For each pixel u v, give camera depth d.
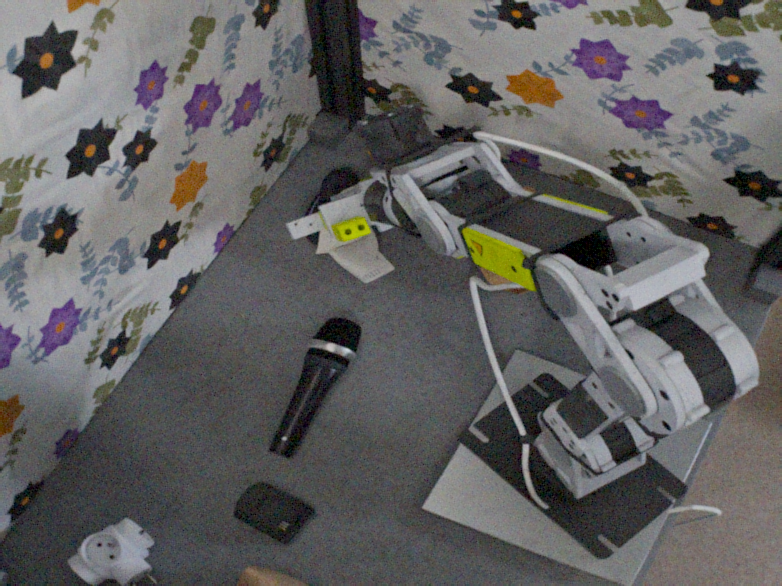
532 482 0.840
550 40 0.799
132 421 0.897
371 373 0.920
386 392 0.910
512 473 0.845
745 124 0.789
